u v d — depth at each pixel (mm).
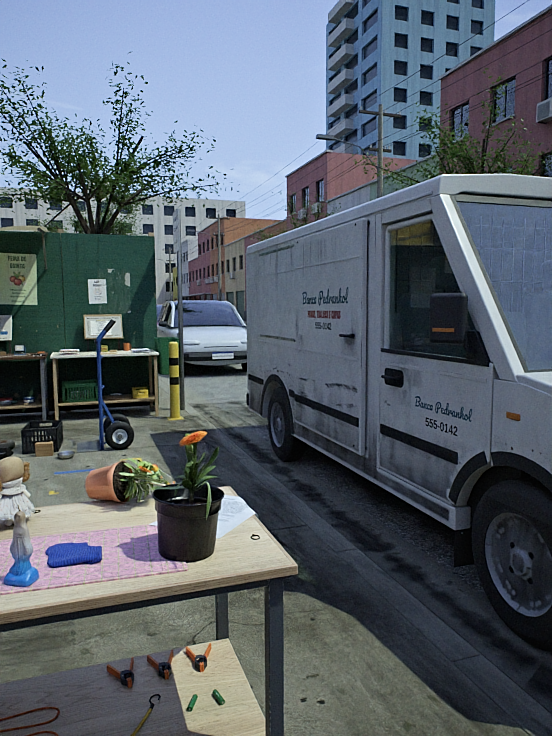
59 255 6922
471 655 2114
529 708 1833
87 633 2270
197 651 1728
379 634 2253
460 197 2580
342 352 3431
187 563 1265
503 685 1945
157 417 6779
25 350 6648
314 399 3872
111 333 7027
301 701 1871
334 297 3509
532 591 2139
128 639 2227
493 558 2340
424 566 2842
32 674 2017
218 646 1753
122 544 1359
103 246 7079
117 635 2255
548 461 1997
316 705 1852
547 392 1995
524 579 2167
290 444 4568
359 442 3264
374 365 3153
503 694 1900
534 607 2138
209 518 1274
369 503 3762
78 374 7119
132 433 5226
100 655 2125
